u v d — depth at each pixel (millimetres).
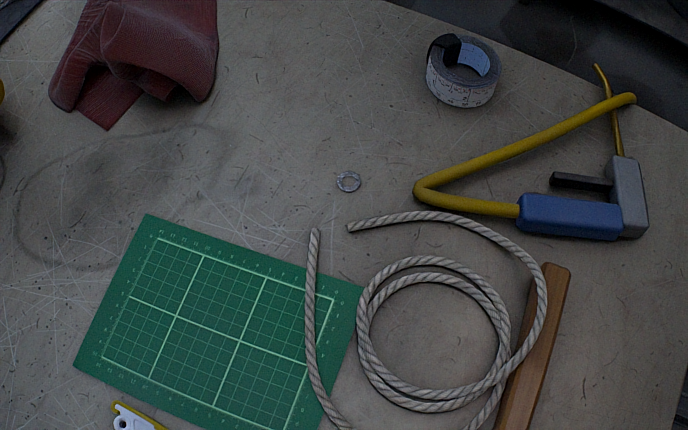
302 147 458
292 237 421
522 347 353
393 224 428
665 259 416
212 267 406
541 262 415
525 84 496
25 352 372
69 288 398
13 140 462
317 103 479
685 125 1577
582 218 408
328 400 358
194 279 401
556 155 460
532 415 338
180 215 428
